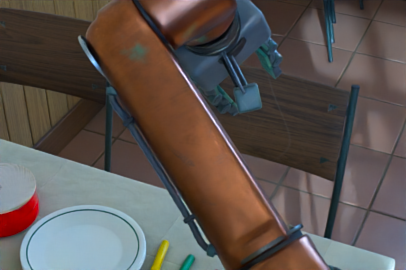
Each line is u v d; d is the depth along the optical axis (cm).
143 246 121.1
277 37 317.3
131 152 267.1
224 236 63.2
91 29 69.6
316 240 120.5
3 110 239.2
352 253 117.1
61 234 127.1
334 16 285.4
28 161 146.3
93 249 123.5
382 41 305.6
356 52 301.4
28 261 121.7
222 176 63.7
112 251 122.6
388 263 114.2
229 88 156.3
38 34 184.2
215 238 63.9
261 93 153.2
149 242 125.3
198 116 64.9
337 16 326.0
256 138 157.3
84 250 123.5
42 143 260.2
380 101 273.2
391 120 263.3
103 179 139.5
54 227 128.1
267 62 88.3
